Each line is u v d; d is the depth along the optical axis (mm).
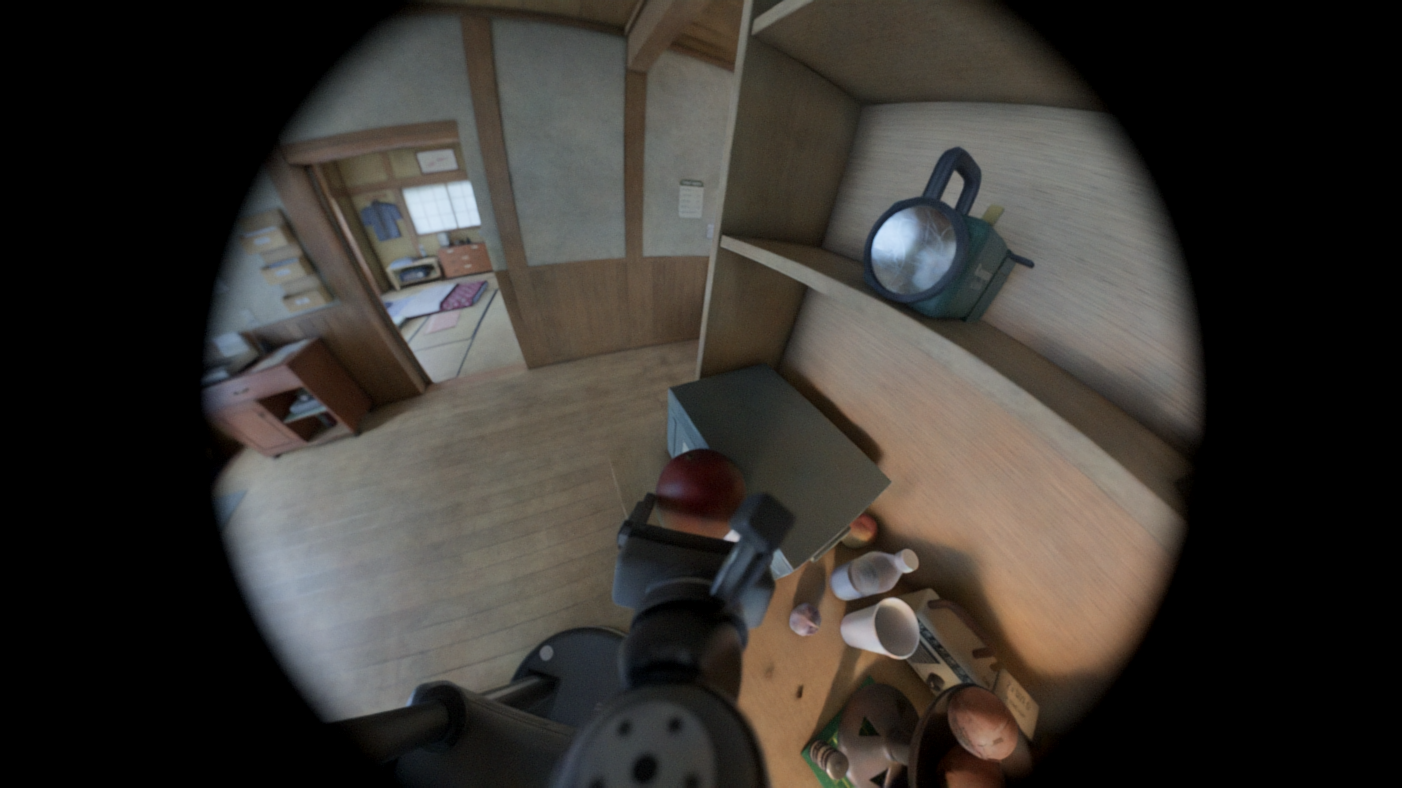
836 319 474
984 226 122
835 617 377
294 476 935
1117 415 119
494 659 717
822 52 182
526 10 638
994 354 148
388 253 3271
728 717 56
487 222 1305
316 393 983
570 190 1433
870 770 184
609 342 2416
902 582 423
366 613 655
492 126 967
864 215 356
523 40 743
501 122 980
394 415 1517
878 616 344
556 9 669
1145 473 64
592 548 1171
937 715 172
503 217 1331
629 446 625
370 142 690
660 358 2524
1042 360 182
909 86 192
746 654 330
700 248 2195
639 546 158
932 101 201
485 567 982
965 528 314
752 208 344
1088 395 137
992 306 240
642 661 77
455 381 1914
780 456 394
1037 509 220
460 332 2536
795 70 219
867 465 396
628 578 144
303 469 990
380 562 830
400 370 1515
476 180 1117
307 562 674
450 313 2869
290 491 863
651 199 1722
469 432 1554
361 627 608
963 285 153
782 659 325
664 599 113
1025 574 230
